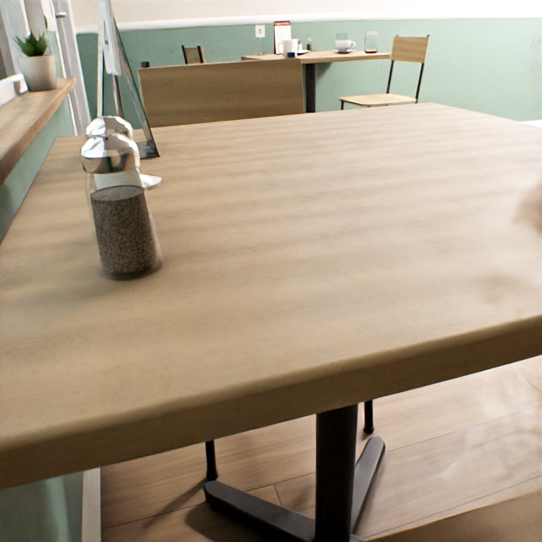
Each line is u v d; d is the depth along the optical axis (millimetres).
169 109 1086
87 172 281
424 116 797
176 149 650
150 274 312
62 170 573
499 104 3856
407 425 1177
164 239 365
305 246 341
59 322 263
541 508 457
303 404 222
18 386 215
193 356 230
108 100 3032
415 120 767
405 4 3303
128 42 2925
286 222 386
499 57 3678
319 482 778
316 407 225
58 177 545
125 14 2855
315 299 274
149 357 231
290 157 582
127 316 266
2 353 239
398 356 228
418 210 397
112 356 233
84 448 197
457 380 1317
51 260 339
